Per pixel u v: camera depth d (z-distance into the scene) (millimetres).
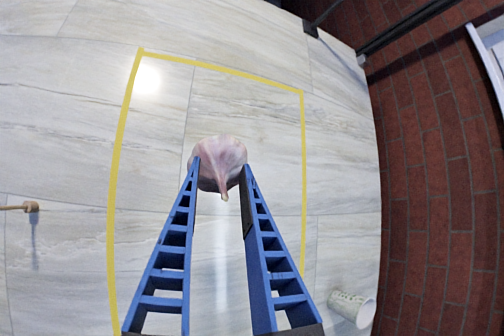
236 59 440
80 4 291
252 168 413
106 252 273
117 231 288
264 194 416
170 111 358
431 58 516
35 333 178
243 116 423
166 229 100
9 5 206
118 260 280
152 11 366
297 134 479
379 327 559
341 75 612
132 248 294
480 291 304
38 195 234
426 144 547
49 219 238
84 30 295
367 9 777
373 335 568
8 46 213
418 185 562
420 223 533
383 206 680
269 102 459
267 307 83
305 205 457
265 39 491
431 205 508
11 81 219
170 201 335
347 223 512
